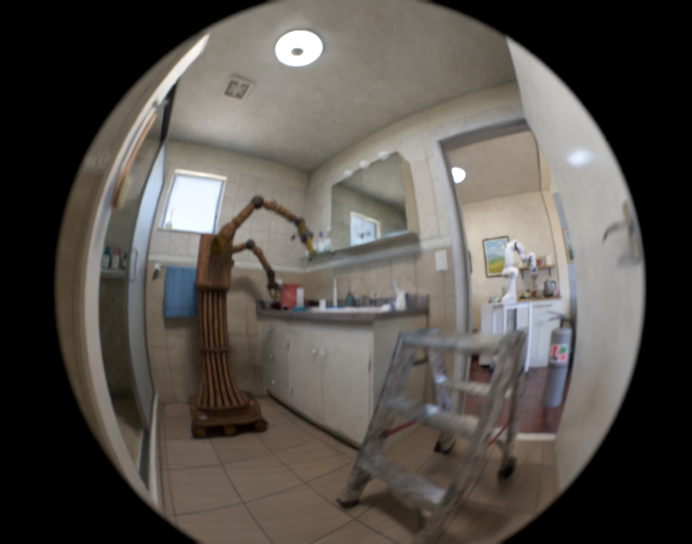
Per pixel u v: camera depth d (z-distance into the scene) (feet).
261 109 4.341
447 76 3.091
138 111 0.890
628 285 0.720
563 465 1.221
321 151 6.855
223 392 3.831
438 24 1.647
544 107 1.410
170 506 1.075
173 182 4.699
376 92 4.063
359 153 6.300
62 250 0.578
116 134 0.794
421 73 3.187
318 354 4.323
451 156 6.665
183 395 4.526
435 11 1.347
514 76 2.291
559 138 1.467
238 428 3.989
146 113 1.043
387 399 2.366
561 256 6.677
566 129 1.149
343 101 4.439
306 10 1.503
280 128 5.352
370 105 4.594
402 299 4.198
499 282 9.297
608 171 0.694
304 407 4.685
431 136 4.442
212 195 5.823
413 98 4.144
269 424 4.478
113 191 0.962
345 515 1.774
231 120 4.458
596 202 1.109
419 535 0.982
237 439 3.509
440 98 3.943
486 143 5.396
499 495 1.511
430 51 2.437
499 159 6.070
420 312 4.335
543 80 0.980
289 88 3.747
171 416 3.530
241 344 6.131
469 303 4.103
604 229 1.067
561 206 6.447
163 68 0.895
